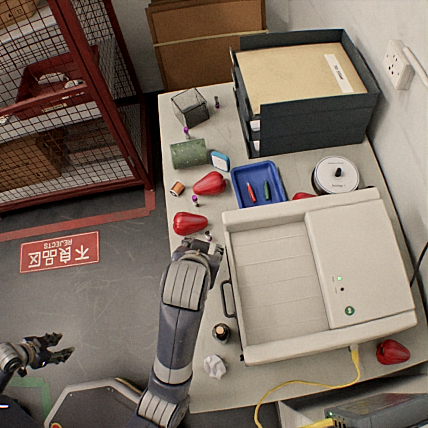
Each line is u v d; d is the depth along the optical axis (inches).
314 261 29.76
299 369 30.94
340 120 35.75
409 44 27.12
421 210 32.00
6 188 64.99
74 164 73.24
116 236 70.02
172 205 38.76
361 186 37.82
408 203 34.55
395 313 25.65
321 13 46.71
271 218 30.11
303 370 30.86
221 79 69.55
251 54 37.96
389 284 26.52
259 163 38.97
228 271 35.33
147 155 72.67
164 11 57.11
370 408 15.08
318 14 48.03
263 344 25.92
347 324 25.70
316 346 25.39
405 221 35.82
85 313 64.18
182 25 59.64
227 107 43.63
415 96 28.88
